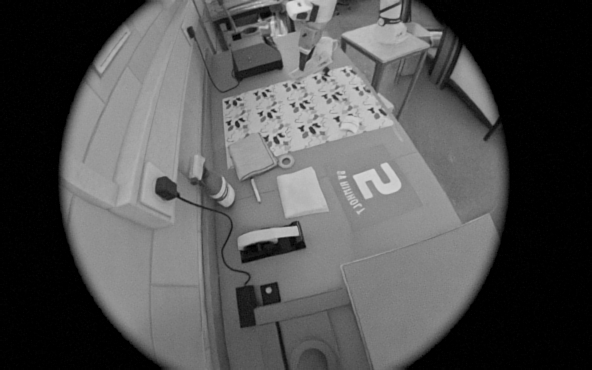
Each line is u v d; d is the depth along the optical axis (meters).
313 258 0.557
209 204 0.649
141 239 0.348
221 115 0.911
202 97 0.918
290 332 0.437
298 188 0.662
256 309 0.470
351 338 0.448
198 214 0.601
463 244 0.364
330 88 0.884
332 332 0.424
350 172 0.668
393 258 0.379
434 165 1.485
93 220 0.257
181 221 0.500
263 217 0.640
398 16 0.898
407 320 0.322
